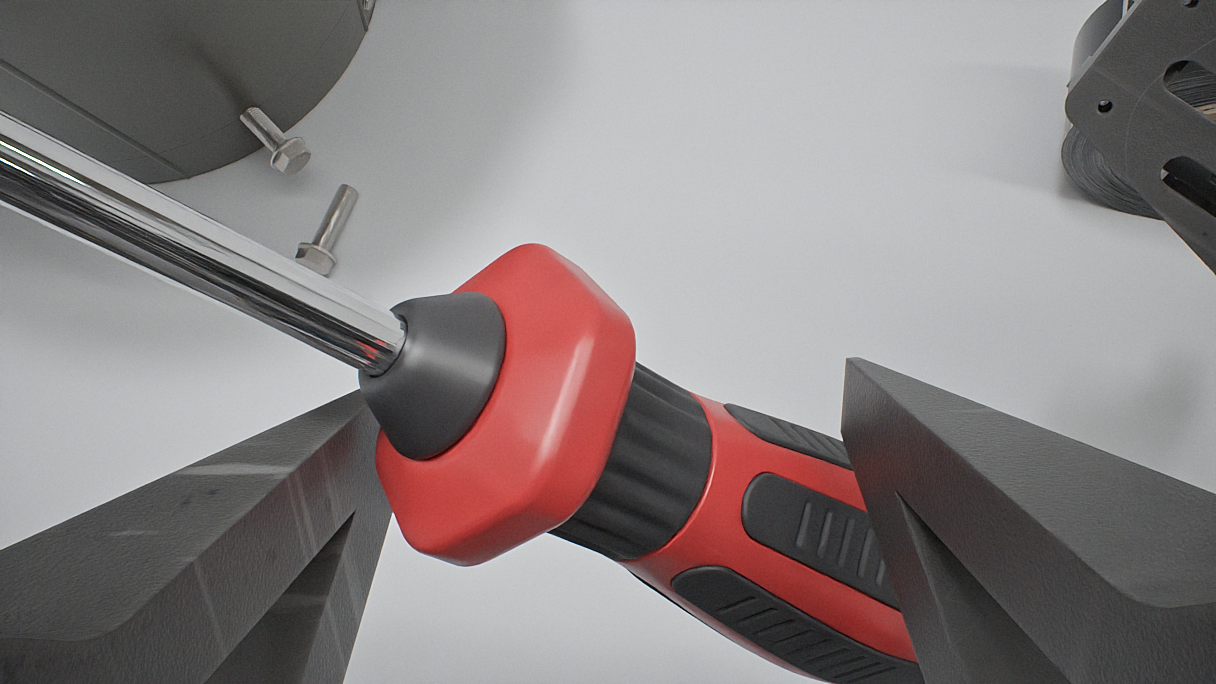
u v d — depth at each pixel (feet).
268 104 1.424
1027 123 1.486
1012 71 1.510
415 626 1.335
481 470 0.274
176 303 1.474
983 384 1.385
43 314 1.480
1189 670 0.173
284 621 0.299
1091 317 1.403
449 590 1.346
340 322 0.266
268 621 0.299
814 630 0.374
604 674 1.308
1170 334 1.391
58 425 1.433
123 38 1.090
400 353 0.278
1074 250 1.430
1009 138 1.481
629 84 1.534
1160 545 0.211
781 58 1.534
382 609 1.343
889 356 1.402
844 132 1.496
